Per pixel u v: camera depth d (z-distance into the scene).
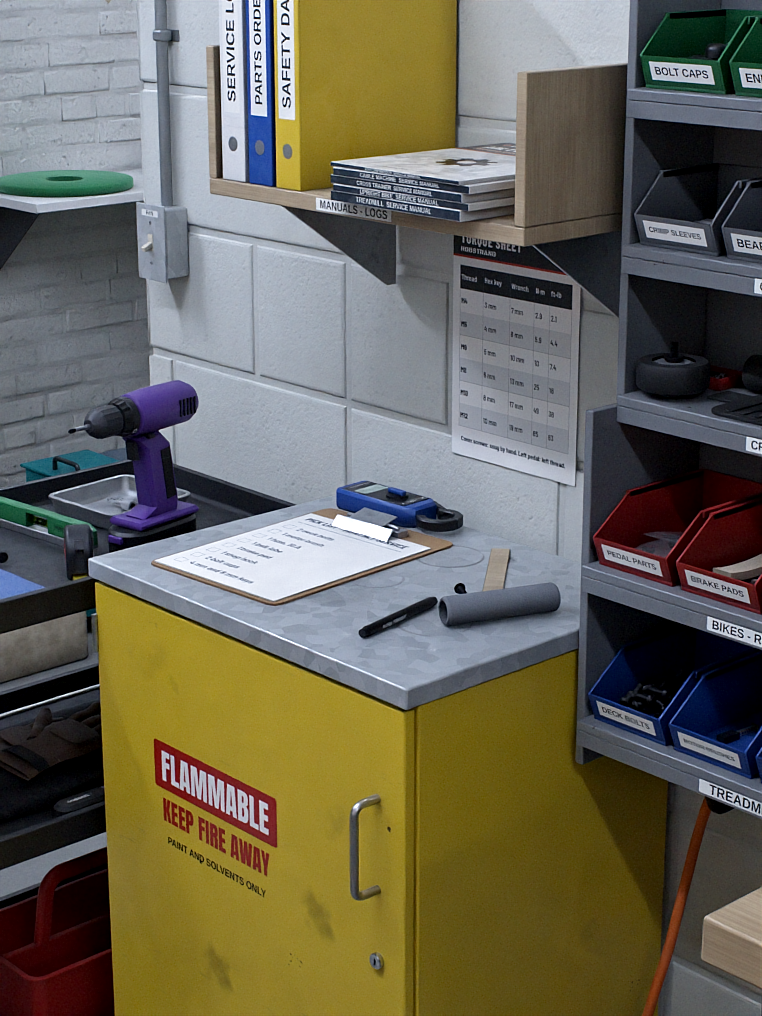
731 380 2.206
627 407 2.176
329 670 2.176
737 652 2.314
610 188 2.166
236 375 2.966
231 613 2.306
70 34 4.963
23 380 5.084
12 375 5.066
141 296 5.284
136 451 2.720
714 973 2.478
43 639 4.538
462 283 2.560
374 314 2.702
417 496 2.655
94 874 2.993
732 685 2.223
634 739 2.206
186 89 2.919
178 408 2.739
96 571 2.491
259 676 2.283
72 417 5.218
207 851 2.436
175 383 2.759
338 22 2.338
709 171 2.186
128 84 5.108
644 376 2.150
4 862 2.576
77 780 2.756
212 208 2.921
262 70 2.359
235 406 2.975
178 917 2.516
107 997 2.805
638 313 2.178
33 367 5.103
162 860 2.518
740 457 2.264
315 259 2.774
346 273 2.735
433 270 2.603
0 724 3.007
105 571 2.475
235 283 2.918
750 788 2.086
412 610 2.287
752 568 2.138
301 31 2.302
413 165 2.237
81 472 3.041
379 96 2.407
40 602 2.523
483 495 2.613
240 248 2.893
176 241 2.964
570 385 2.454
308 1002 2.339
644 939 2.481
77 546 2.650
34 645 4.524
